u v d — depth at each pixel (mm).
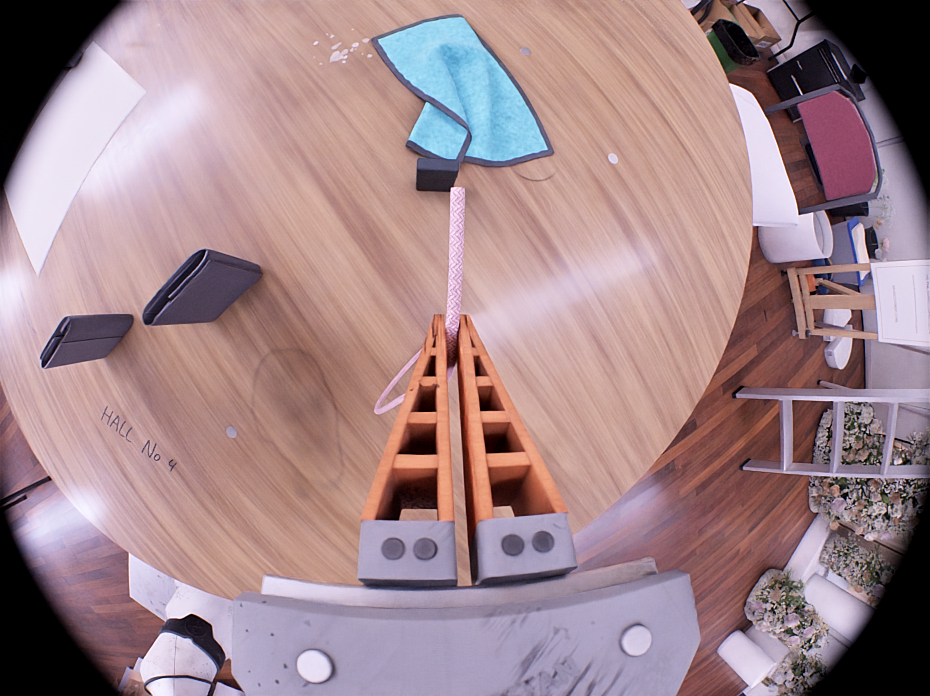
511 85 328
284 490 338
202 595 380
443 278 342
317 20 284
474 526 71
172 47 249
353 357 337
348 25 292
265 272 315
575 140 347
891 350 1294
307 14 280
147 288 292
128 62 234
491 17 315
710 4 821
